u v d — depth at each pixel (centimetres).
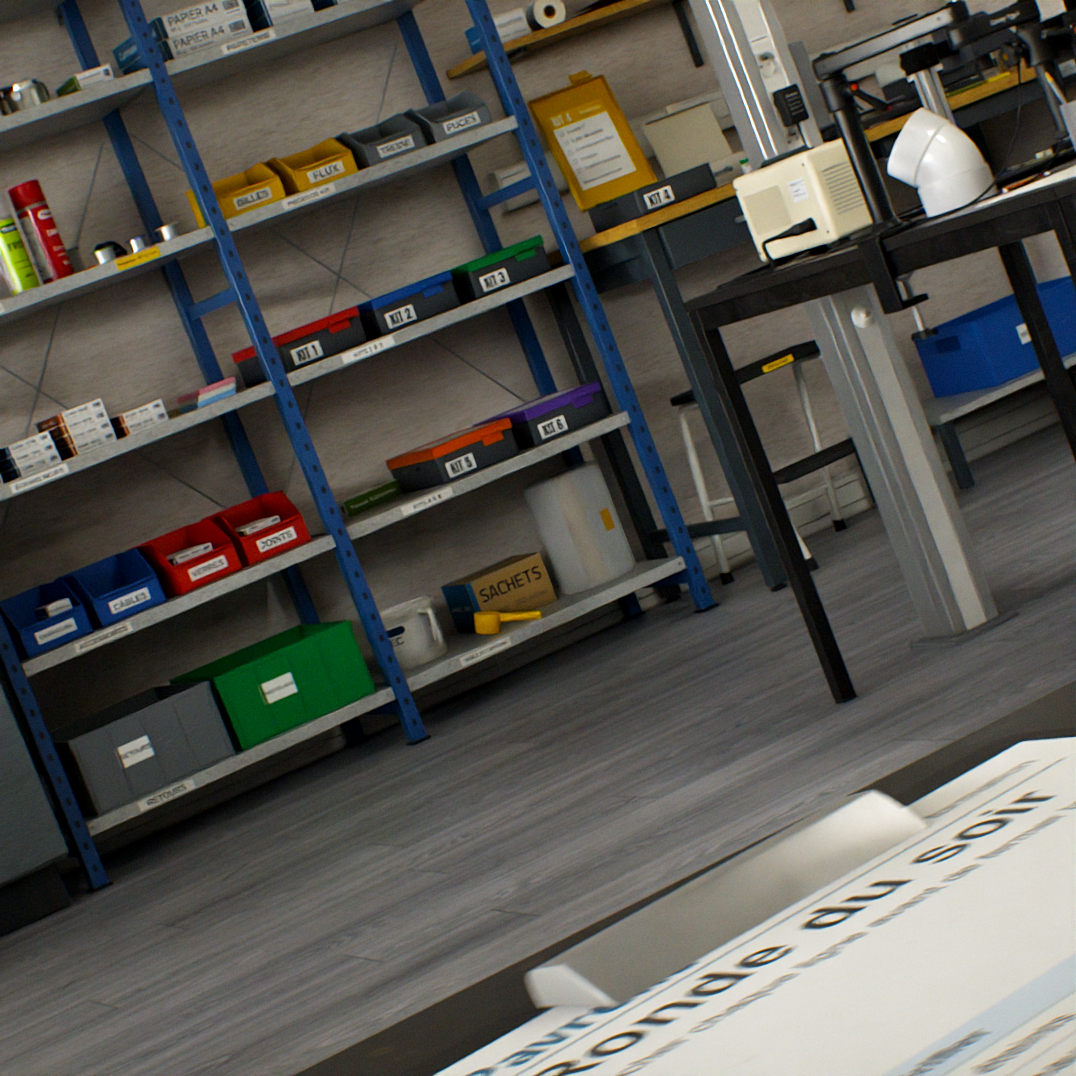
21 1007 508.3
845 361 508.8
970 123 686.5
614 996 64.0
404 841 525.2
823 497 731.4
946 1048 52.4
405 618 648.6
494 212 703.9
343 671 631.9
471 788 553.3
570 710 600.2
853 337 506.8
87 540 655.9
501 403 701.1
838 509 714.6
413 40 688.7
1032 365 712.4
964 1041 52.4
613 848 451.1
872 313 508.0
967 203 438.9
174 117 622.2
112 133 656.3
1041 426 760.4
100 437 615.7
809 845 68.5
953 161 438.7
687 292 724.5
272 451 675.8
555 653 693.3
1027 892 60.3
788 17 742.3
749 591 671.6
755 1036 57.6
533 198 703.0
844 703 495.4
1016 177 453.3
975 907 60.7
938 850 66.5
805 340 737.7
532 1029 64.6
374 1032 393.3
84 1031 467.4
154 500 663.1
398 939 445.5
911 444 510.4
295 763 668.0
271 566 624.4
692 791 471.1
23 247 615.2
